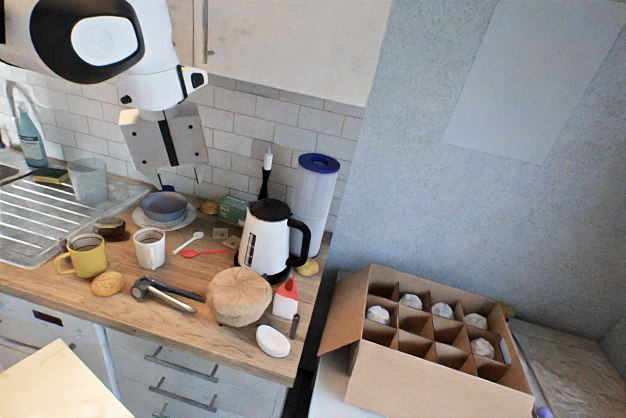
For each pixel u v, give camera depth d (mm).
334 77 672
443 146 1008
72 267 883
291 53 668
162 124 473
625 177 936
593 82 847
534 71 862
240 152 1167
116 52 349
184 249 1019
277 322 839
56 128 1301
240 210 1135
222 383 868
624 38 792
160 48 409
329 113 1029
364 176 1114
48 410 579
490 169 1010
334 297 1102
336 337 912
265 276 920
